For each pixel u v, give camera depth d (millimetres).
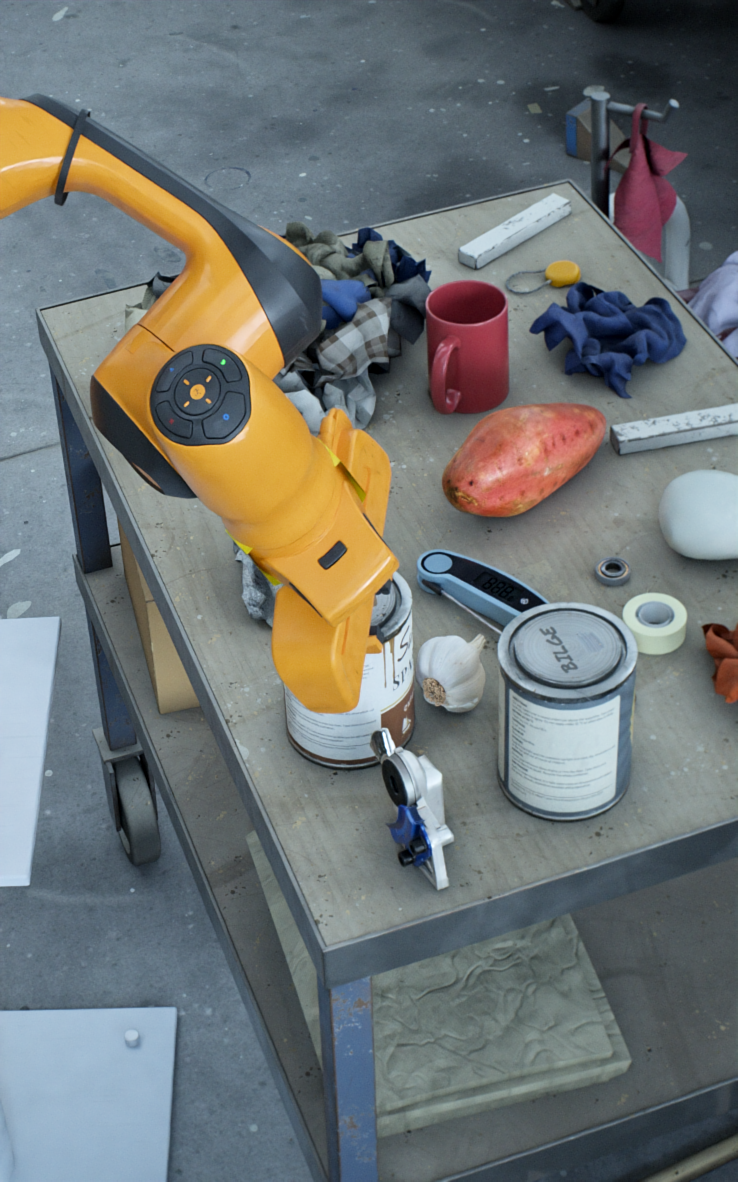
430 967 1866
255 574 1885
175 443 1374
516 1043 1790
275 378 2065
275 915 1957
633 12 4424
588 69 4238
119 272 3845
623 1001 1870
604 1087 1799
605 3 4321
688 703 1696
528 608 1787
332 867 1617
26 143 1457
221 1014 2488
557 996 1820
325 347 2041
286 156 4104
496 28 4438
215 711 1773
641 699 1708
